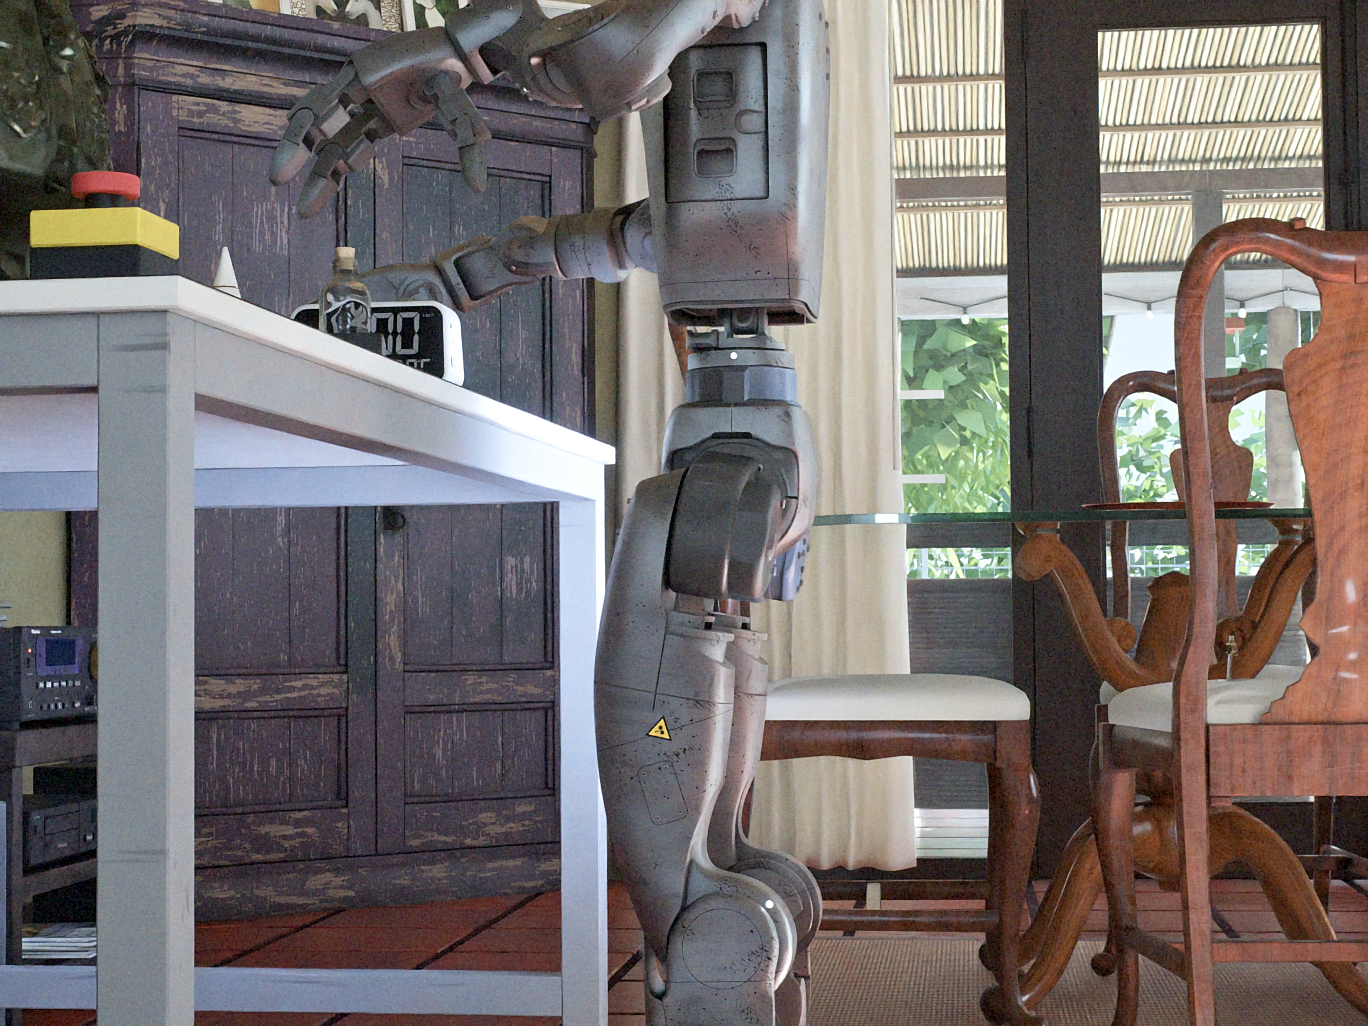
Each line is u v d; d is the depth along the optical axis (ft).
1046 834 18.959
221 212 17.121
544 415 18.705
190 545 4.659
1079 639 13.331
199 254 17.004
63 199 5.781
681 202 6.316
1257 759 9.728
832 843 18.741
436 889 17.853
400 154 17.982
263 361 5.103
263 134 17.299
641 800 6.060
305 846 17.270
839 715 11.640
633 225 7.294
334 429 5.608
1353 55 18.967
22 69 5.503
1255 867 12.409
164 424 4.559
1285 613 12.335
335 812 17.428
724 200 6.292
